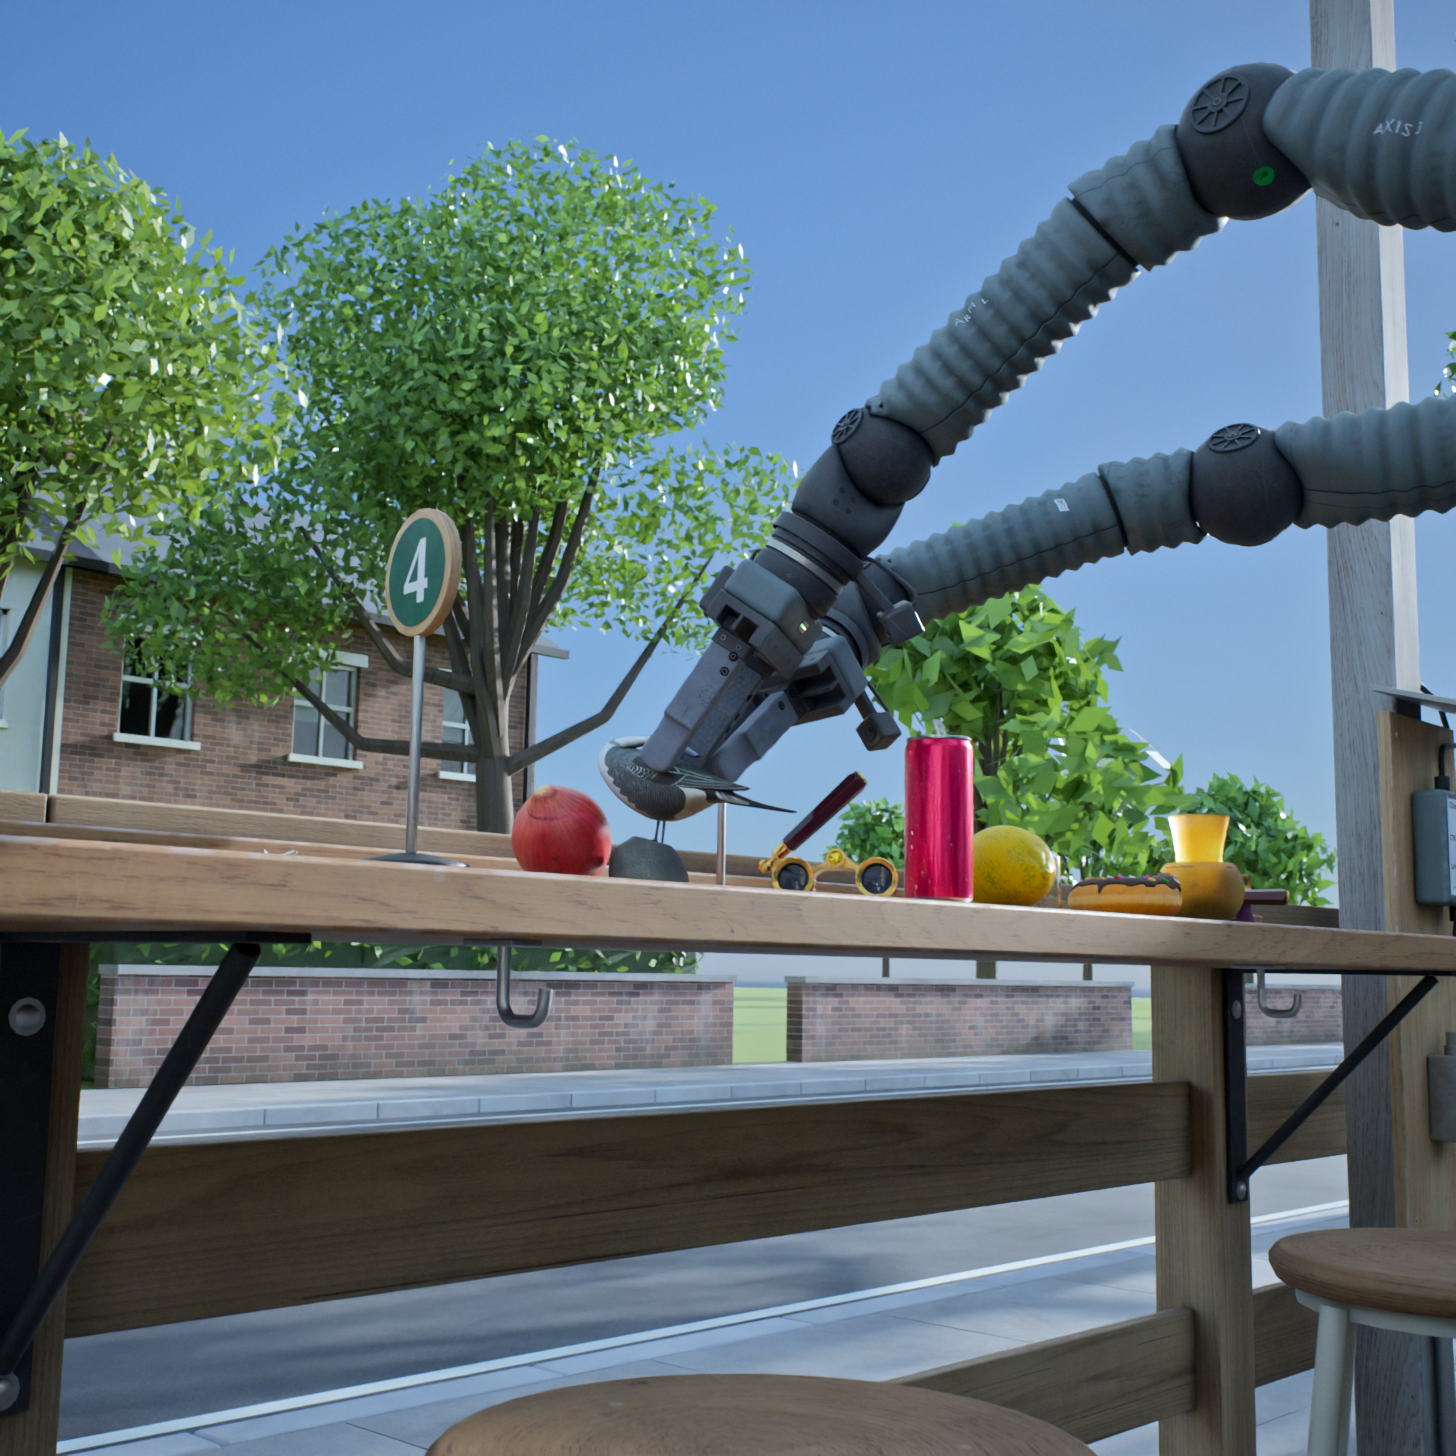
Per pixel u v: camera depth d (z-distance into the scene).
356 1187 1.309
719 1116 1.597
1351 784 2.376
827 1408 0.920
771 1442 0.856
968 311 1.168
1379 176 0.987
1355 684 2.388
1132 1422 2.055
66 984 1.124
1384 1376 2.256
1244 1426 2.178
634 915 1.046
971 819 1.365
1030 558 1.399
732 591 1.179
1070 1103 2.017
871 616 1.419
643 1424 0.882
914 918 1.244
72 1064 1.122
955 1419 0.900
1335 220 2.485
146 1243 1.185
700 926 1.086
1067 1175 2.000
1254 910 2.270
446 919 0.944
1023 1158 1.940
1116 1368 2.040
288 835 1.230
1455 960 1.956
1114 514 1.385
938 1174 1.826
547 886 0.998
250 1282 1.239
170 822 1.165
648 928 1.053
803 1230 1.666
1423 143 0.960
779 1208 1.644
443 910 0.943
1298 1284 1.446
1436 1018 2.311
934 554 1.414
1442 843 2.273
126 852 0.813
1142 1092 2.134
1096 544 1.397
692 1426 0.881
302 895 0.880
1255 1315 2.292
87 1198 1.000
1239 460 1.333
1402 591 2.395
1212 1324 2.163
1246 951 1.601
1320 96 1.016
